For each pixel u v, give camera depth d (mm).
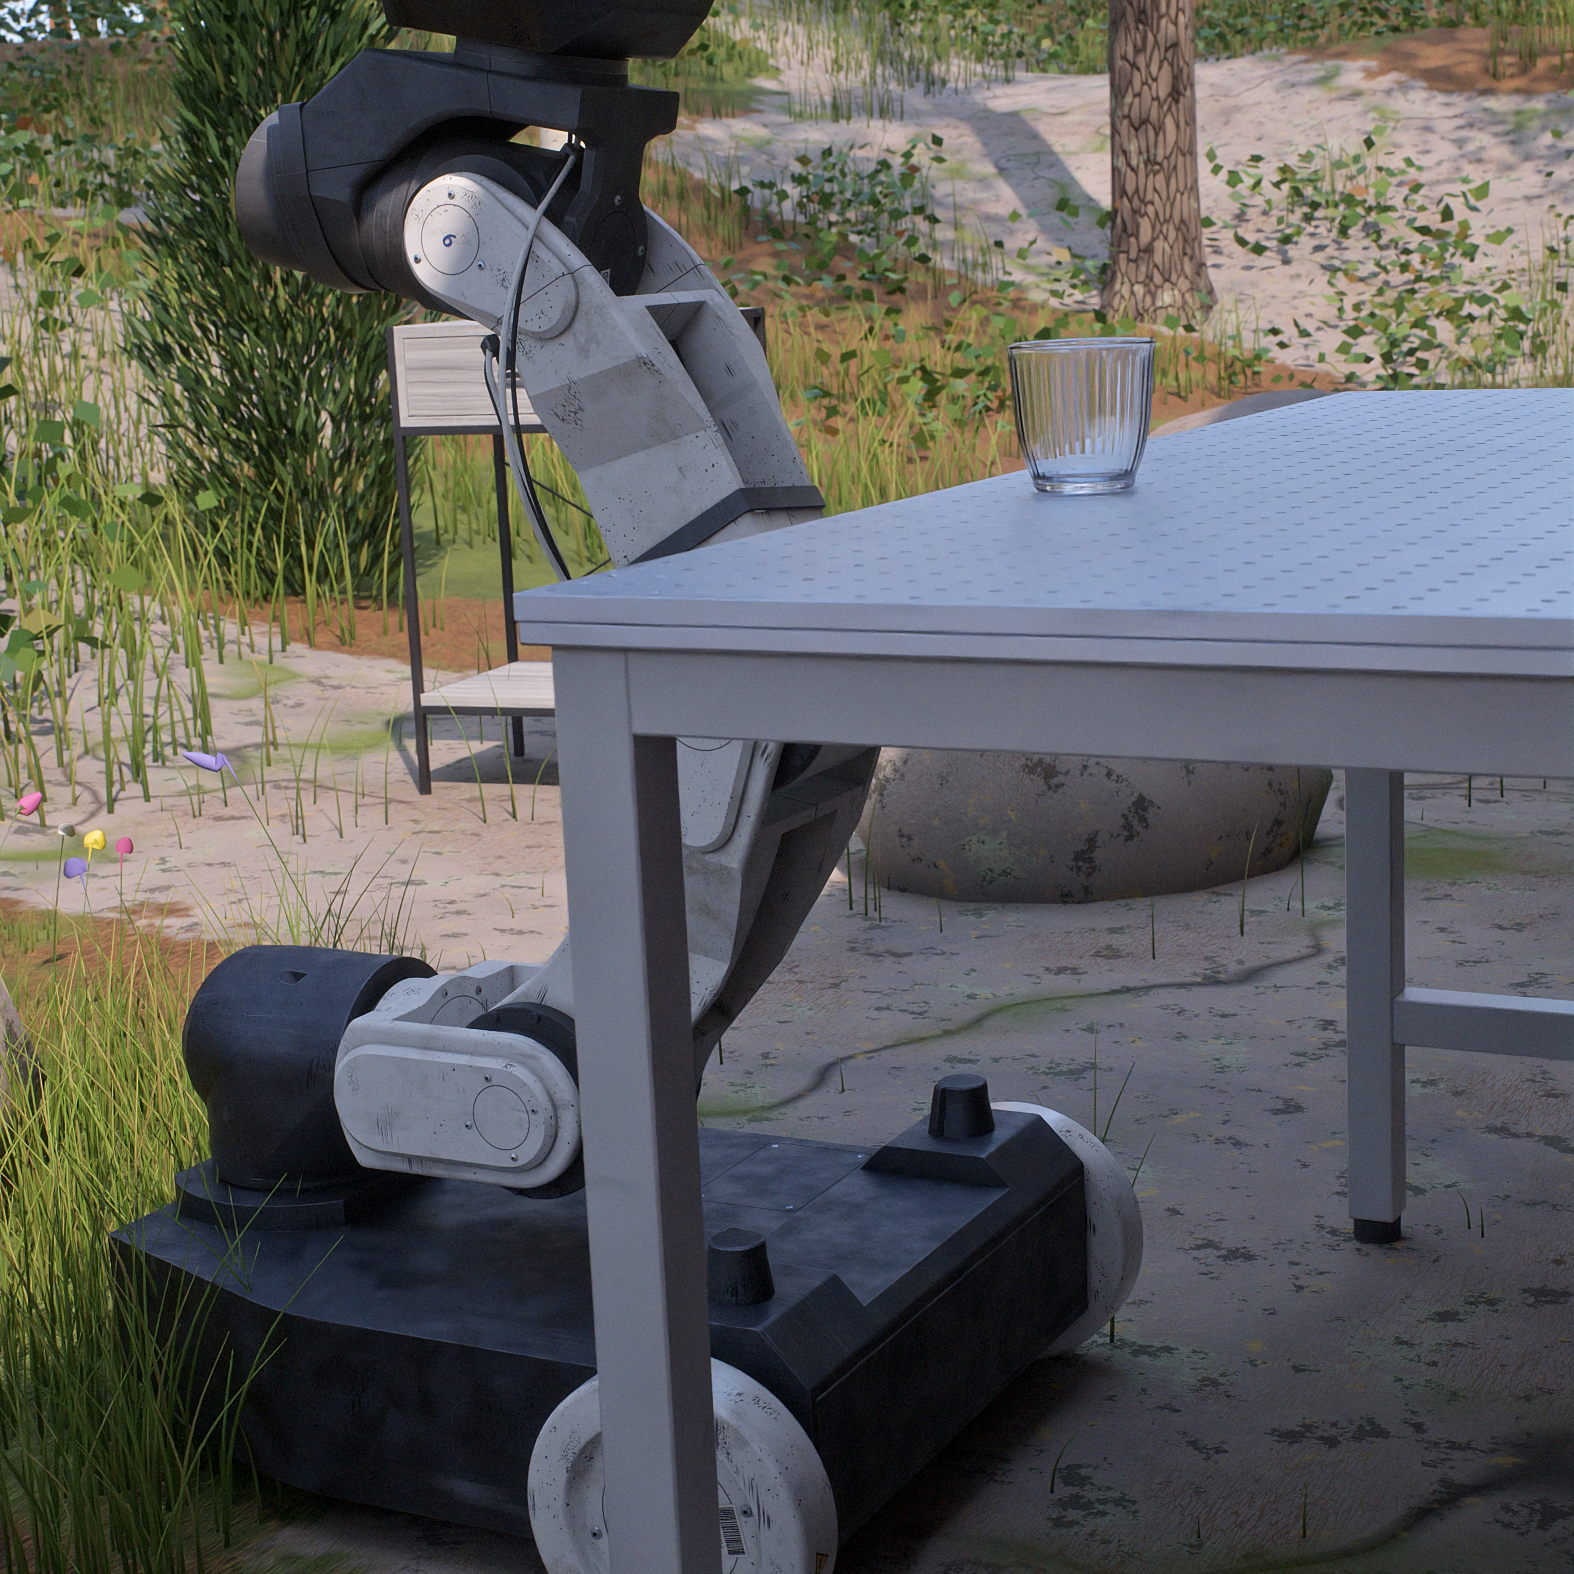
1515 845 3855
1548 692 1040
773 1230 1956
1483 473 1568
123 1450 2031
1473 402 2124
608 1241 1293
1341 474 1602
